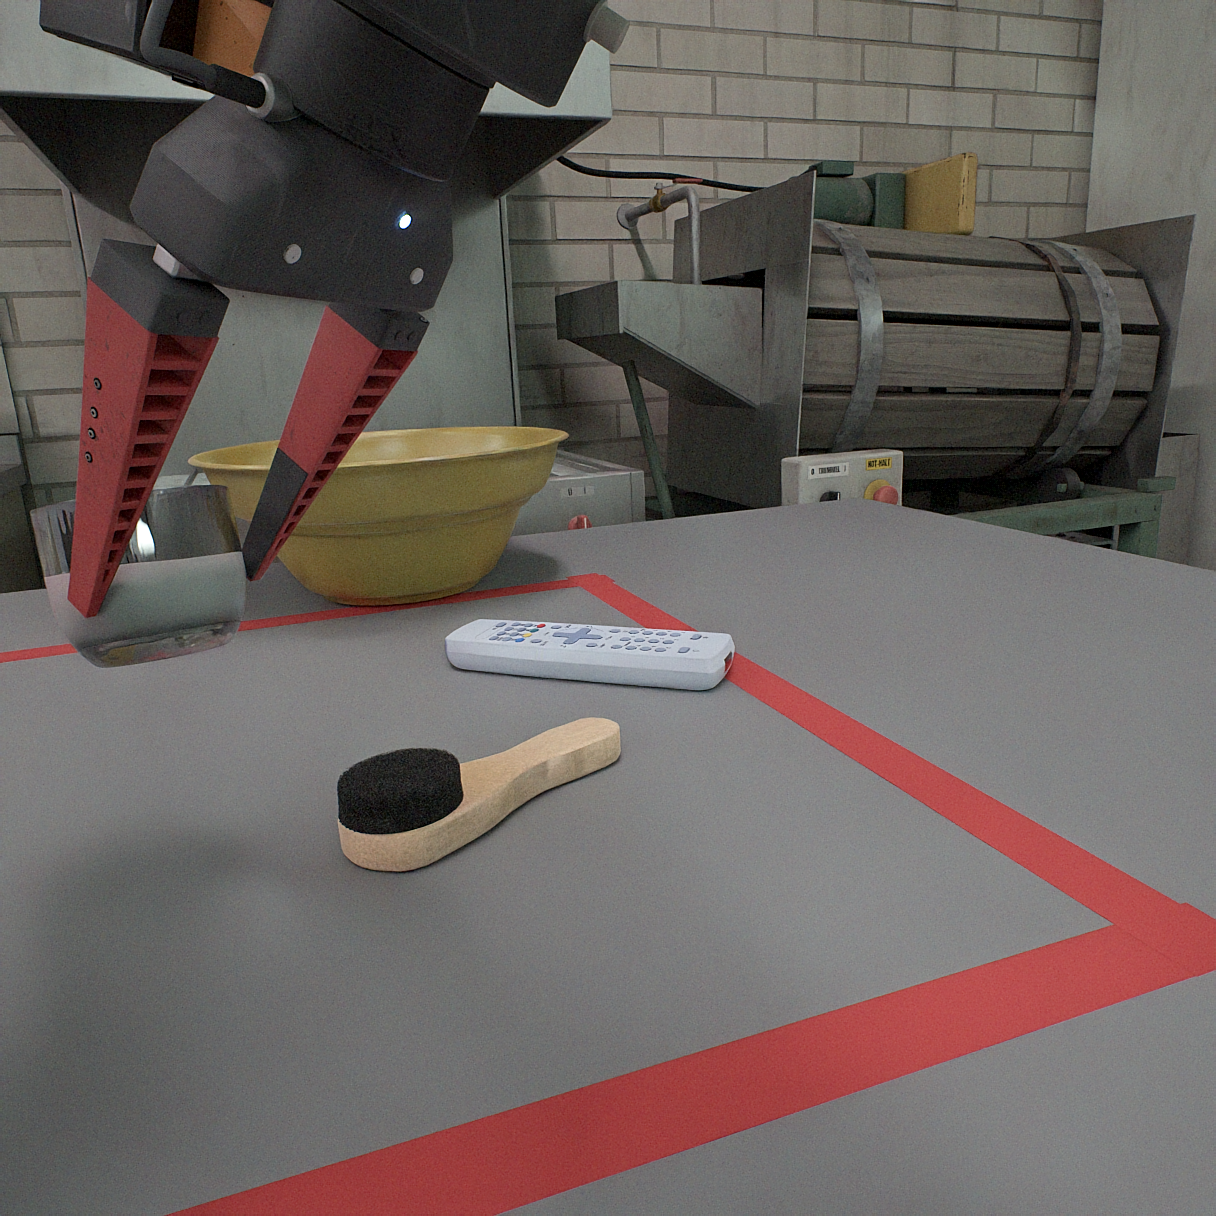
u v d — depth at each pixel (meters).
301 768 0.475
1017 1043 0.267
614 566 0.895
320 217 0.265
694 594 0.778
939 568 0.827
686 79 1.949
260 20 0.288
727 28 1.957
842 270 1.561
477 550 0.778
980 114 2.218
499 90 1.117
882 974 0.299
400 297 0.316
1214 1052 0.261
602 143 1.916
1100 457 1.924
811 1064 0.263
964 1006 0.283
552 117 1.148
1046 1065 0.259
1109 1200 0.218
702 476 1.859
